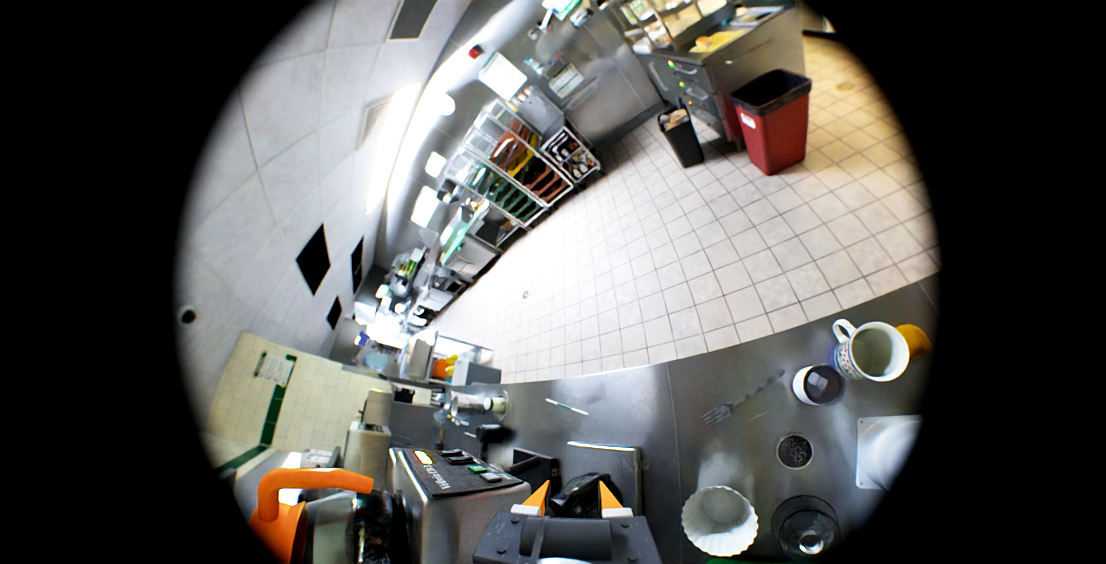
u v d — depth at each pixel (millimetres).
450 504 159
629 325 1629
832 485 157
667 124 1471
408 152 2800
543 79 2063
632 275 1785
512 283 3405
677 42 991
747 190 1217
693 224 1501
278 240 1013
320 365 1238
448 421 1327
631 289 1741
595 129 2674
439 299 5734
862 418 163
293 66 402
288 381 998
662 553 291
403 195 3554
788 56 589
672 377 485
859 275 586
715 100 1017
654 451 434
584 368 1781
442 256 4882
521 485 227
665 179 1872
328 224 1793
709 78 898
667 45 1152
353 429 560
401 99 1713
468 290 5125
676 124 1367
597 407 603
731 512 256
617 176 2471
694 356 465
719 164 1454
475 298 4490
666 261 1584
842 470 156
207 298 461
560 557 83
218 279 522
